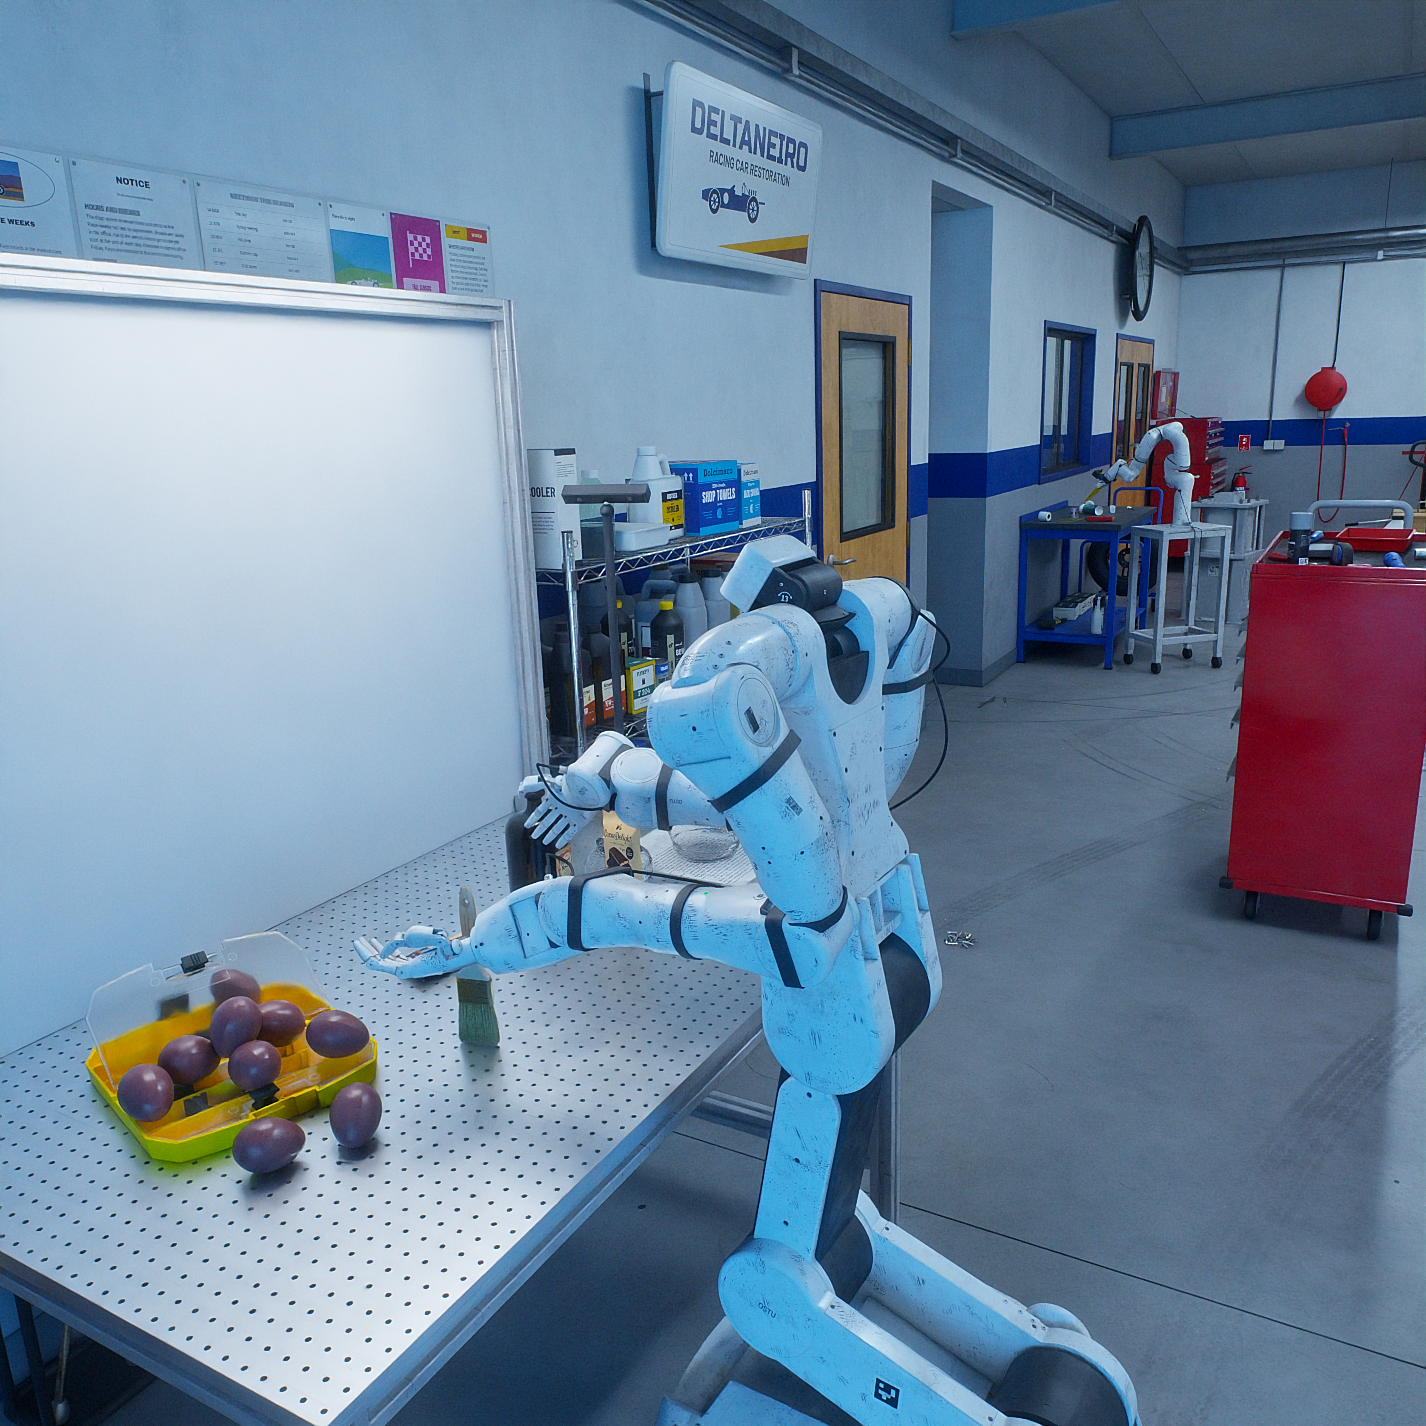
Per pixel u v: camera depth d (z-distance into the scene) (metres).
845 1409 1.474
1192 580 7.231
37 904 1.602
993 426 6.539
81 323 1.578
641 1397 1.995
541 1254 1.253
